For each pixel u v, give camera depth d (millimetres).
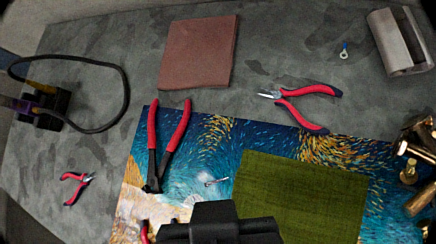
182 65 397
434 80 253
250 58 361
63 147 485
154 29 457
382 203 251
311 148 298
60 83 545
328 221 267
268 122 328
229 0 409
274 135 319
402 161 252
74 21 592
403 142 230
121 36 492
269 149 318
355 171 272
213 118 360
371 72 289
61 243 1601
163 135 389
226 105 359
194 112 376
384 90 278
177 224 168
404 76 271
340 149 284
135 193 384
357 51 302
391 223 241
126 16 503
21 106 430
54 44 607
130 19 494
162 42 440
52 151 498
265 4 374
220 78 363
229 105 357
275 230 149
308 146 300
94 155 441
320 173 285
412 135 254
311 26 335
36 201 488
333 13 327
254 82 350
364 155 272
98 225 401
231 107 355
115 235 381
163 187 366
